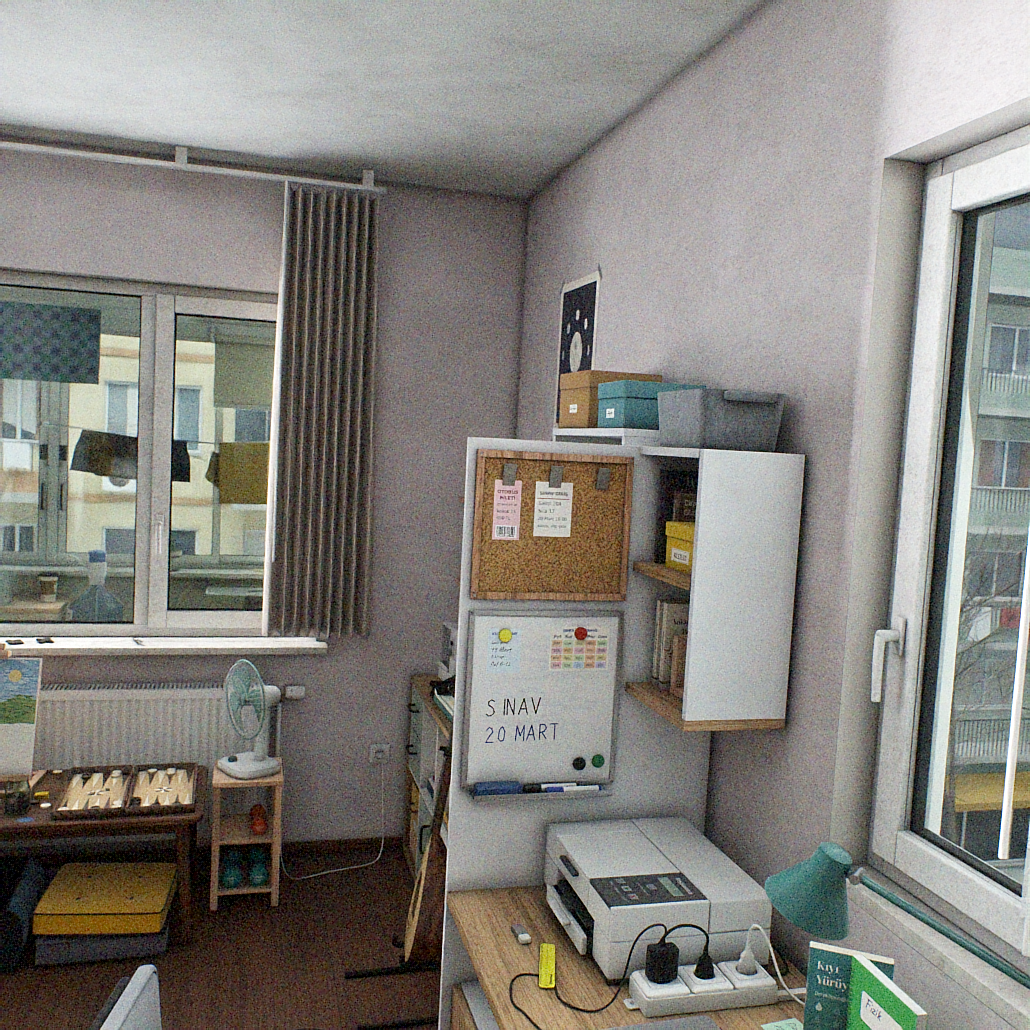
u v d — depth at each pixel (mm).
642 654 2274
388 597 4121
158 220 3760
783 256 2116
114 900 3274
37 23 2565
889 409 1836
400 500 4097
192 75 2884
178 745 3833
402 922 3586
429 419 4099
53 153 3537
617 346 3062
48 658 3798
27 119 3395
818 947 1609
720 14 2298
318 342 3781
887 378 1829
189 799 3416
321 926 3525
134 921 3218
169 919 3490
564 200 3638
